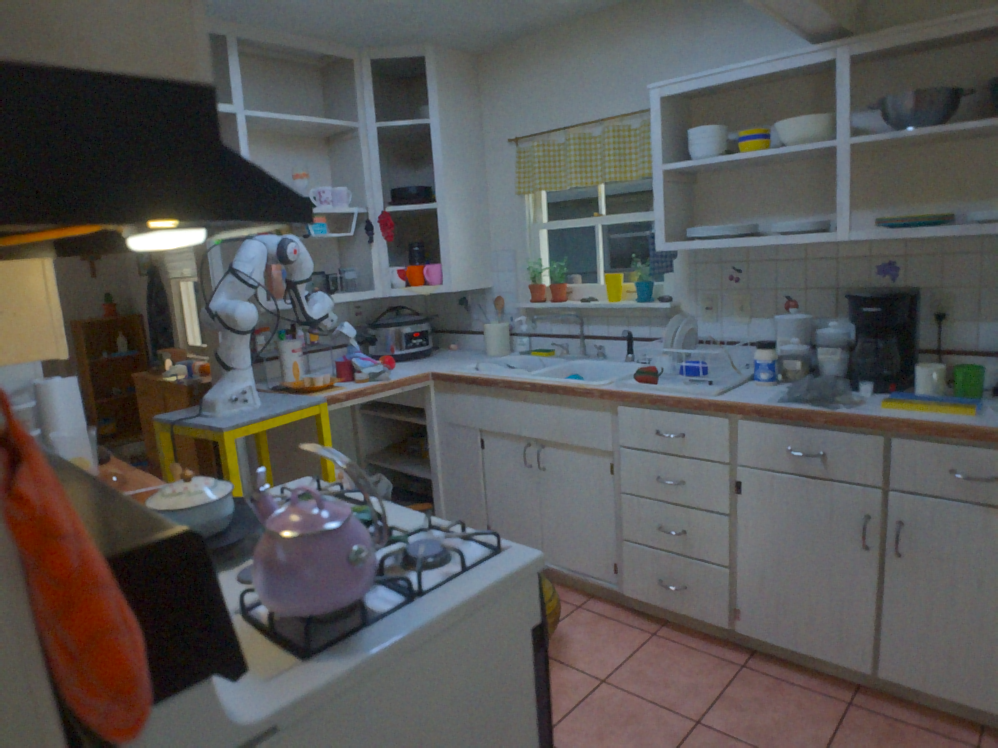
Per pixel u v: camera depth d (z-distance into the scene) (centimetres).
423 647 94.3
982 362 209.5
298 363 286.9
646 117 277.3
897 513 181.9
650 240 260.7
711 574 225.6
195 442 434.8
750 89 246.2
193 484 121.1
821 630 202.4
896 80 213.6
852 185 228.6
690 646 233.3
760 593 214.4
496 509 297.7
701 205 267.6
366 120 315.4
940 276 215.2
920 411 181.8
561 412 260.5
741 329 265.2
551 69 304.7
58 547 46.3
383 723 89.4
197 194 71.1
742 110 249.6
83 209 62.9
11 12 56.3
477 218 340.9
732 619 225.3
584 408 252.5
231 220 74.2
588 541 264.6
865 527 185.1
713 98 256.3
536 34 306.8
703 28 254.2
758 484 208.6
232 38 263.8
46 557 45.8
